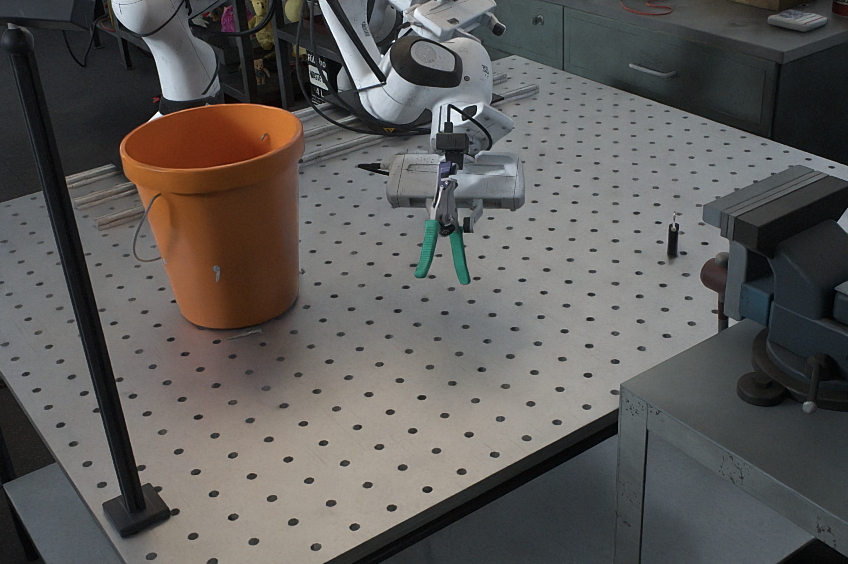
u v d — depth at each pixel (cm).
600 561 191.7
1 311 165.6
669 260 167.1
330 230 183.8
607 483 210.2
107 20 581.7
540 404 135.8
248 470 127.6
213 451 131.3
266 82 447.4
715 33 243.8
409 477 124.7
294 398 140.2
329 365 146.7
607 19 269.2
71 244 104.3
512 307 157.4
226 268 149.7
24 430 276.1
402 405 137.4
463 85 155.7
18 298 169.0
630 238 174.5
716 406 103.5
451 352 147.7
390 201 152.8
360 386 141.8
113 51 581.0
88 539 204.9
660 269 164.8
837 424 99.9
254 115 161.3
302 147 150.3
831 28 242.0
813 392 96.3
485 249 174.1
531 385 139.6
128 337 157.3
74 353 153.4
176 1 187.3
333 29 163.9
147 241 184.4
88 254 182.1
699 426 100.9
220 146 164.0
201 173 139.7
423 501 120.9
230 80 452.8
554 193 192.0
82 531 207.0
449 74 153.4
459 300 160.1
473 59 158.2
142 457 131.1
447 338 151.0
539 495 208.3
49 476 222.6
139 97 508.9
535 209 186.3
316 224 186.2
